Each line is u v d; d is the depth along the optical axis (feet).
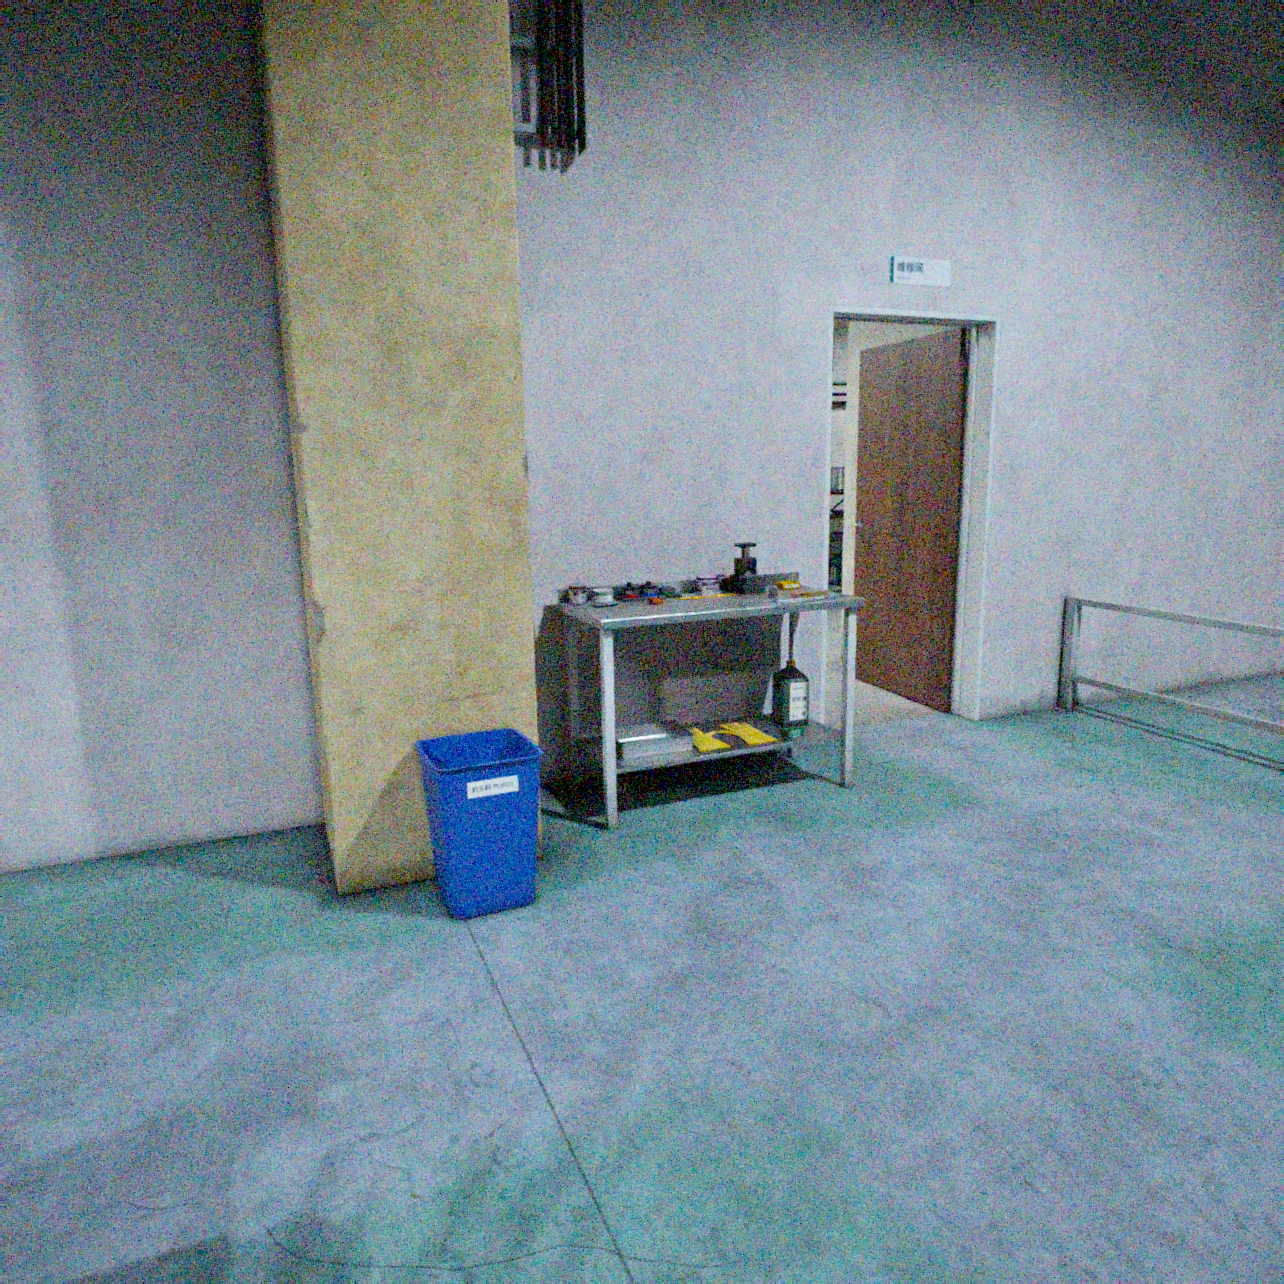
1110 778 13.331
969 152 14.325
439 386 9.520
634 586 12.815
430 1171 6.086
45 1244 5.560
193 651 11.182
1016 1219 5.622
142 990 8.280
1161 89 15.615
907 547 17.599
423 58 8.938
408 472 9.545
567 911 9.617
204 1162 6.200
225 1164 6.179
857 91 13.395
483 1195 5.878
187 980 8.430
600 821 12.042
